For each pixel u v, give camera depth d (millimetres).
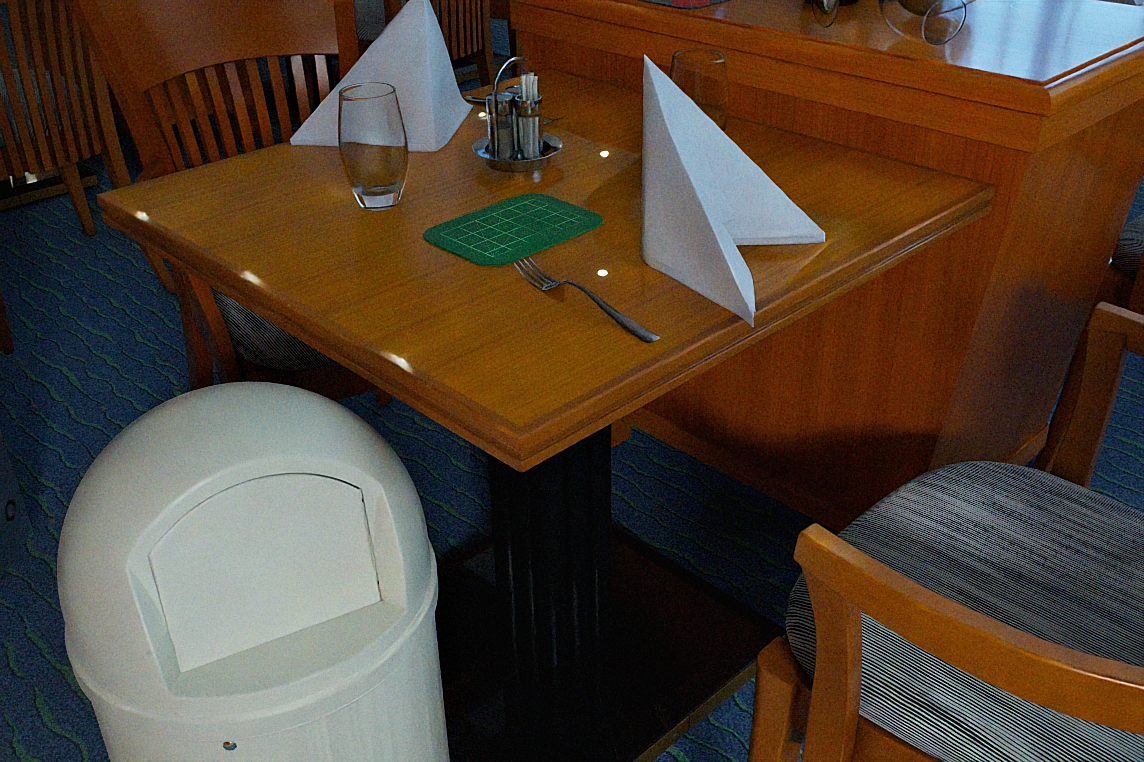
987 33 1503
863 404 1669
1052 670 827
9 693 1711
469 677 1641
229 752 924
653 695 1604
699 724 1627
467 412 952
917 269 1518
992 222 1415
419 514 1009
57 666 1756
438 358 1024
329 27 1950
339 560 959
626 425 2198
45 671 1748
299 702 912
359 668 939
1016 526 1213
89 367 2557
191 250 1245
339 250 1233
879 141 1488
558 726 1559
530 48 1906
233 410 939
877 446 1680
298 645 941
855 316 1621
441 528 2028
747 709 1649
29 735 1639
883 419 1653
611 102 1670
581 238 1247
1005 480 1288
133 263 3036
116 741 969
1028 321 1636
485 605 1771
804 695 1103
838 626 964
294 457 917
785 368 1755
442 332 1066
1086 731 977
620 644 1692
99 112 2644
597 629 1701
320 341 1106
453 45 3294
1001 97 1325
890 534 1209
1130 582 1134
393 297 1132
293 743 935
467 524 2036
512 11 1890
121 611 878
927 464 1625
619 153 1480
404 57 1440
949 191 1341
